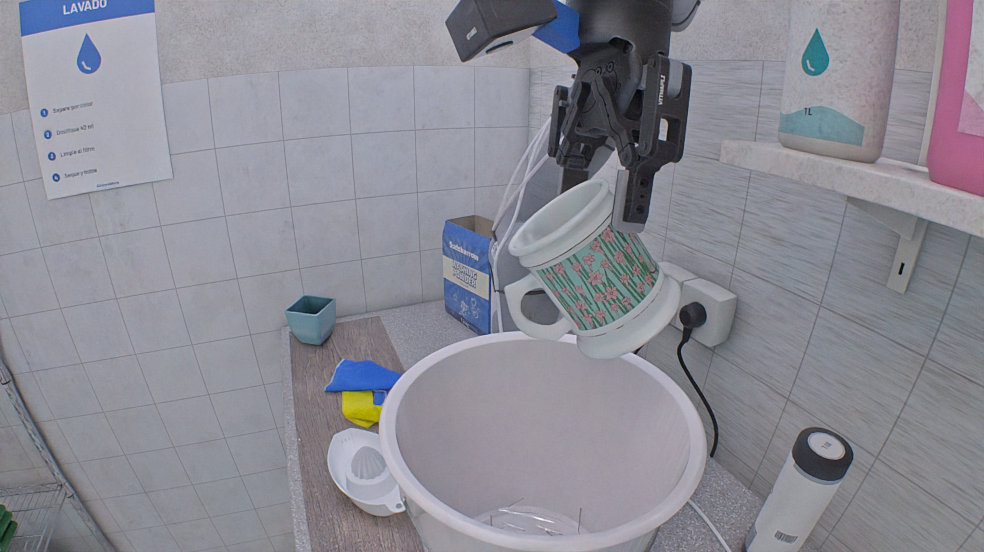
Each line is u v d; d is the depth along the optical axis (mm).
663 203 738
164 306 895
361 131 955
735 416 648
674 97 234
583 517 533
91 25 627
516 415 522
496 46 262
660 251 765
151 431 972
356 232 1035
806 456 380
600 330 290
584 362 484
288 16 797
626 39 246
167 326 912
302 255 1000
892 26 225
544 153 584
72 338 813
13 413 783
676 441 373
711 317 624
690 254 700
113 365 878
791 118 293
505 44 264
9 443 794
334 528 525
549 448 534
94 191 744
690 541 502
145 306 875
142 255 837
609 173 859
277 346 1050
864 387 444
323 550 492
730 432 660
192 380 981
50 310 771
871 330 432
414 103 980
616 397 468
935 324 358
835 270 469
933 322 360
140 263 840
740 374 632
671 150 235
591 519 522
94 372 861
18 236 691
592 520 521
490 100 1050
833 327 480
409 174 1038
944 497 342
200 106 790
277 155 897
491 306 953
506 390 508
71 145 690
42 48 595
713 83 590
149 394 941
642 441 438
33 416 811
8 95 592
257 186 901
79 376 845
